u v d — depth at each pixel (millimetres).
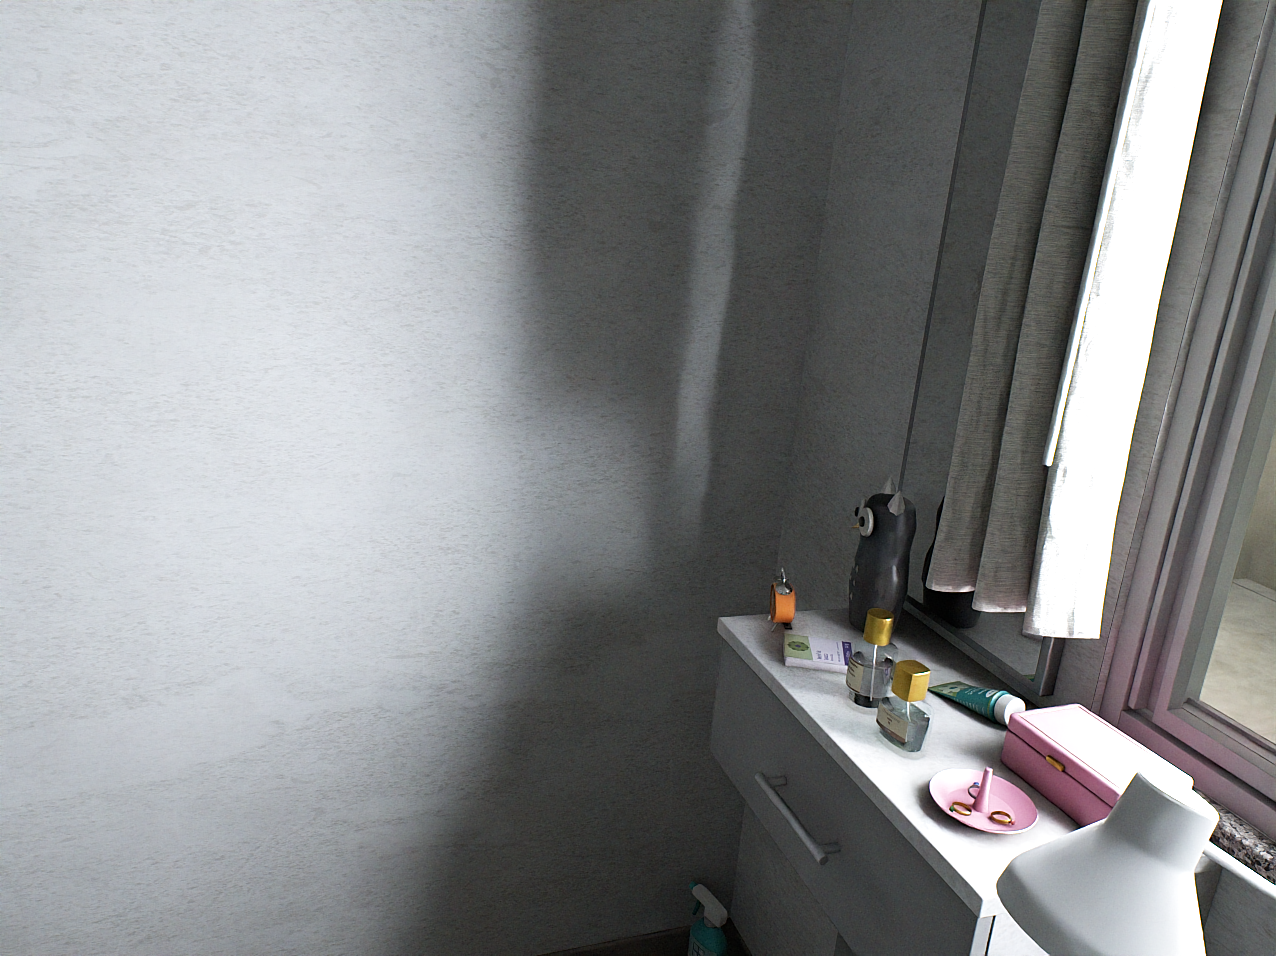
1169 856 622
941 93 1347
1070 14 925
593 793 1839
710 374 1660
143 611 1461
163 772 1546
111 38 1238
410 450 1524
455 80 1386
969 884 866
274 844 1648
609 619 1737
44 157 1252
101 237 1298
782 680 1199
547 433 1592
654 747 1856
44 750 1474
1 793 1472
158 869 1592
